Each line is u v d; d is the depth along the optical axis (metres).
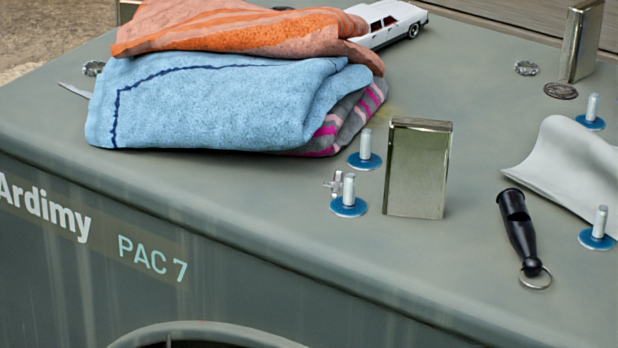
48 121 0.829
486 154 0.812
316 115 0.765
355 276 0.688
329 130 0.781
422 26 0.994
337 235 0.711
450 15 1.327
